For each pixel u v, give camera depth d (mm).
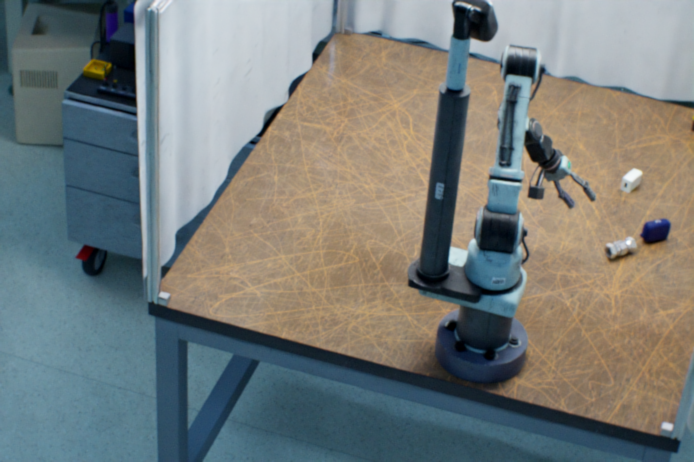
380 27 3917
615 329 3043
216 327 3007
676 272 3201
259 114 3493
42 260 4263
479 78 3767
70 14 4668
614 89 3890
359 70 3762
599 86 3899
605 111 3684
